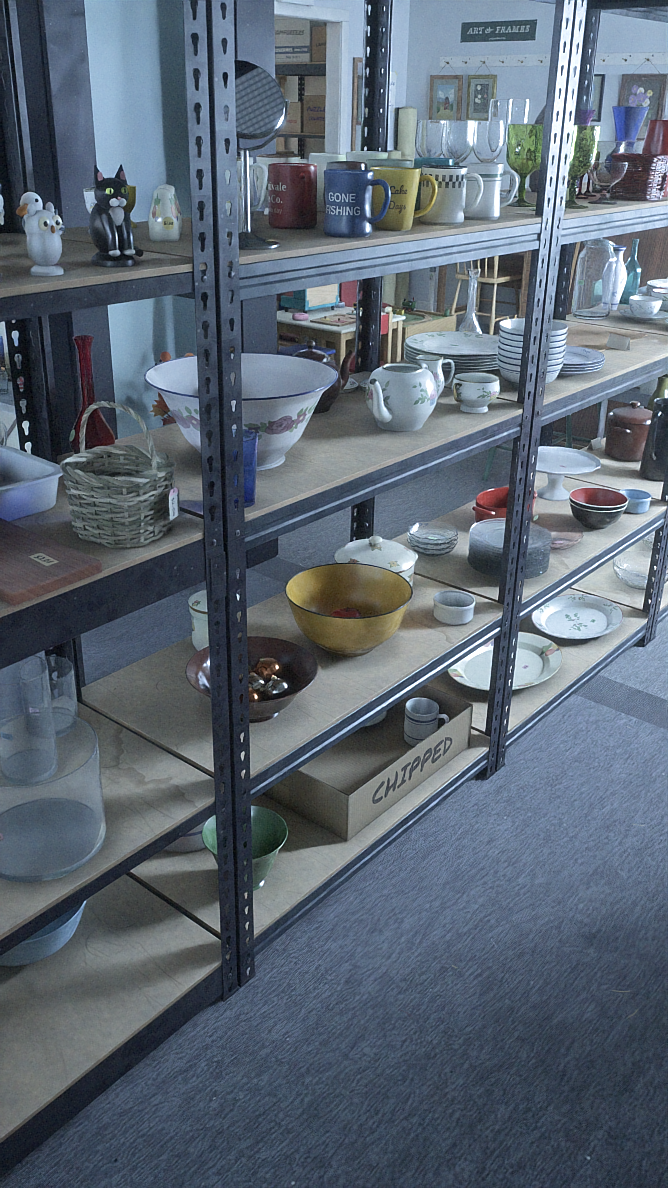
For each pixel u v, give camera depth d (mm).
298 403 1657
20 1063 1653
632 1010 1894
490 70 7249
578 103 2803
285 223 1701
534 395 2155
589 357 2427
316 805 2191
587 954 2018
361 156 2059
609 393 2441
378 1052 1801
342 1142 1644
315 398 1696
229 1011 1878
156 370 1772
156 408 3283
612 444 3360
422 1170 1602
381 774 2192
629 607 3221
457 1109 1701
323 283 1535
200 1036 1827
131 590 1412
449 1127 1671
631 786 2522
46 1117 1601
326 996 1913
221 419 1455
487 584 2473
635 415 3302
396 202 1694
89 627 1372
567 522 2853
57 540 1454
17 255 1374
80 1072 1640
